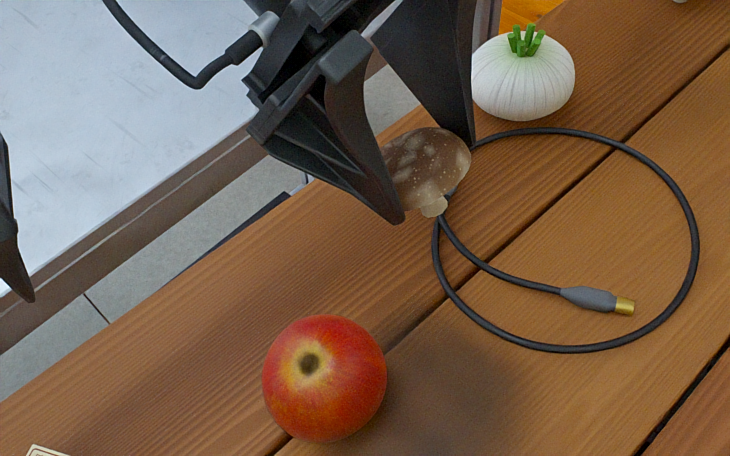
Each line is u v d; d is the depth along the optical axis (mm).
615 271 436
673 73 548
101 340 425
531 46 476
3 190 230
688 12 596
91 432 389
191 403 396
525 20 1905
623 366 396
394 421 383
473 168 497
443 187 336
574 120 521
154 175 538
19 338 511
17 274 288
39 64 632
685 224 456
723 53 562
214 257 460
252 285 444
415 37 334
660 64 555
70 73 622
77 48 644
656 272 434
